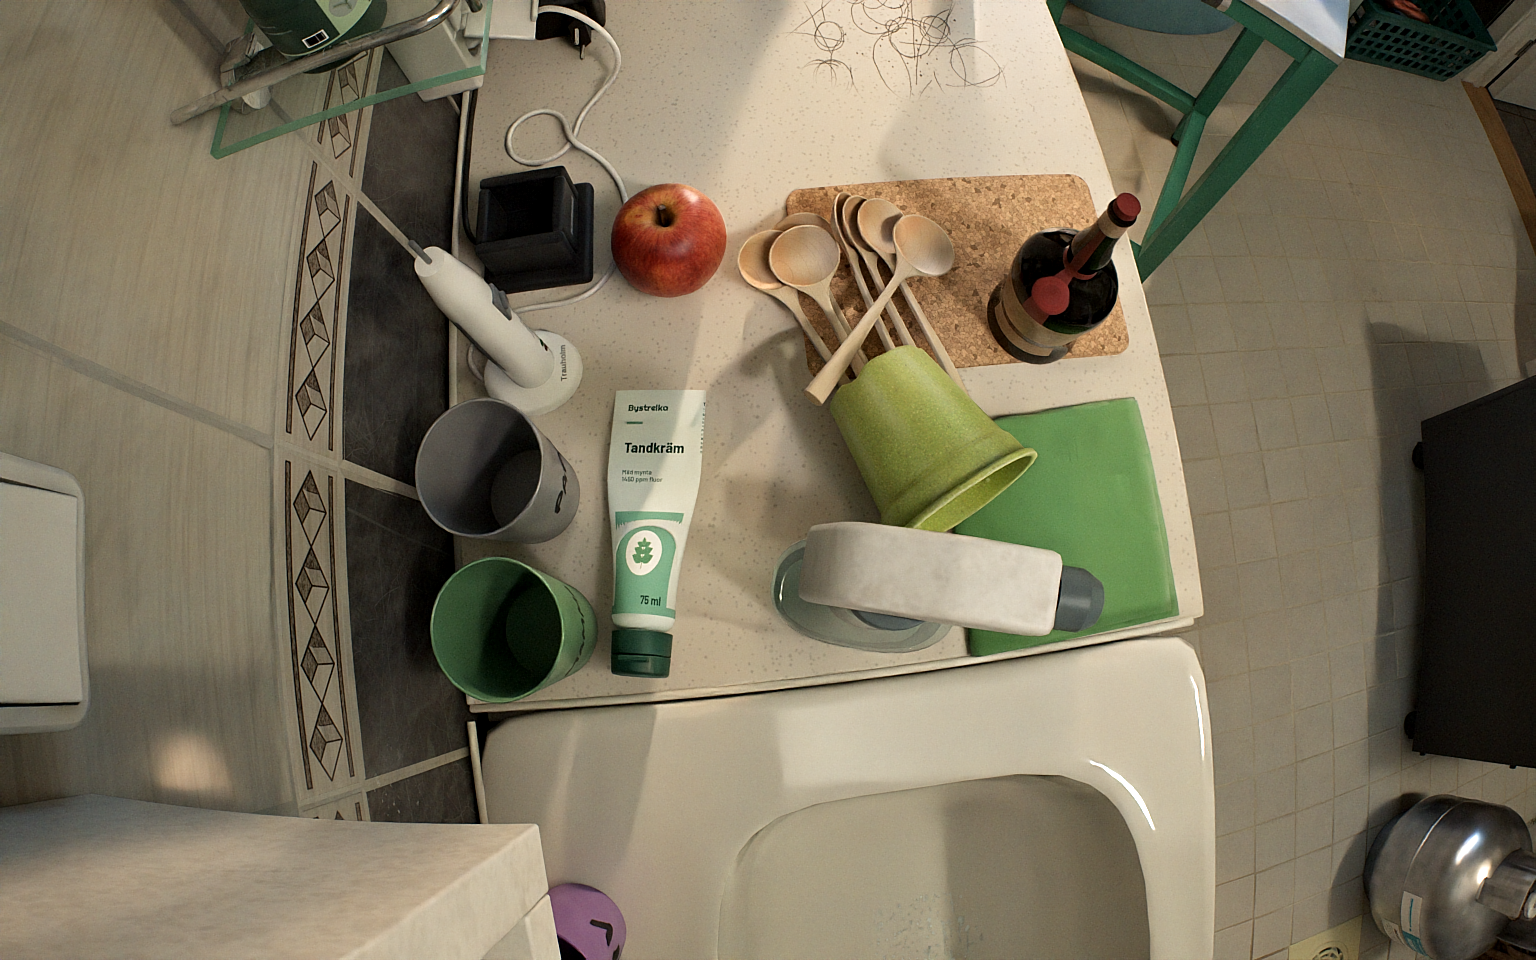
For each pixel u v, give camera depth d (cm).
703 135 52.2
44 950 5.7
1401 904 98.9
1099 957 49.6
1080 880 52.6
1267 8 63.9
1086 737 44.7
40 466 13.8
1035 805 55.0
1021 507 46.3
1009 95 52.1
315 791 28.9
